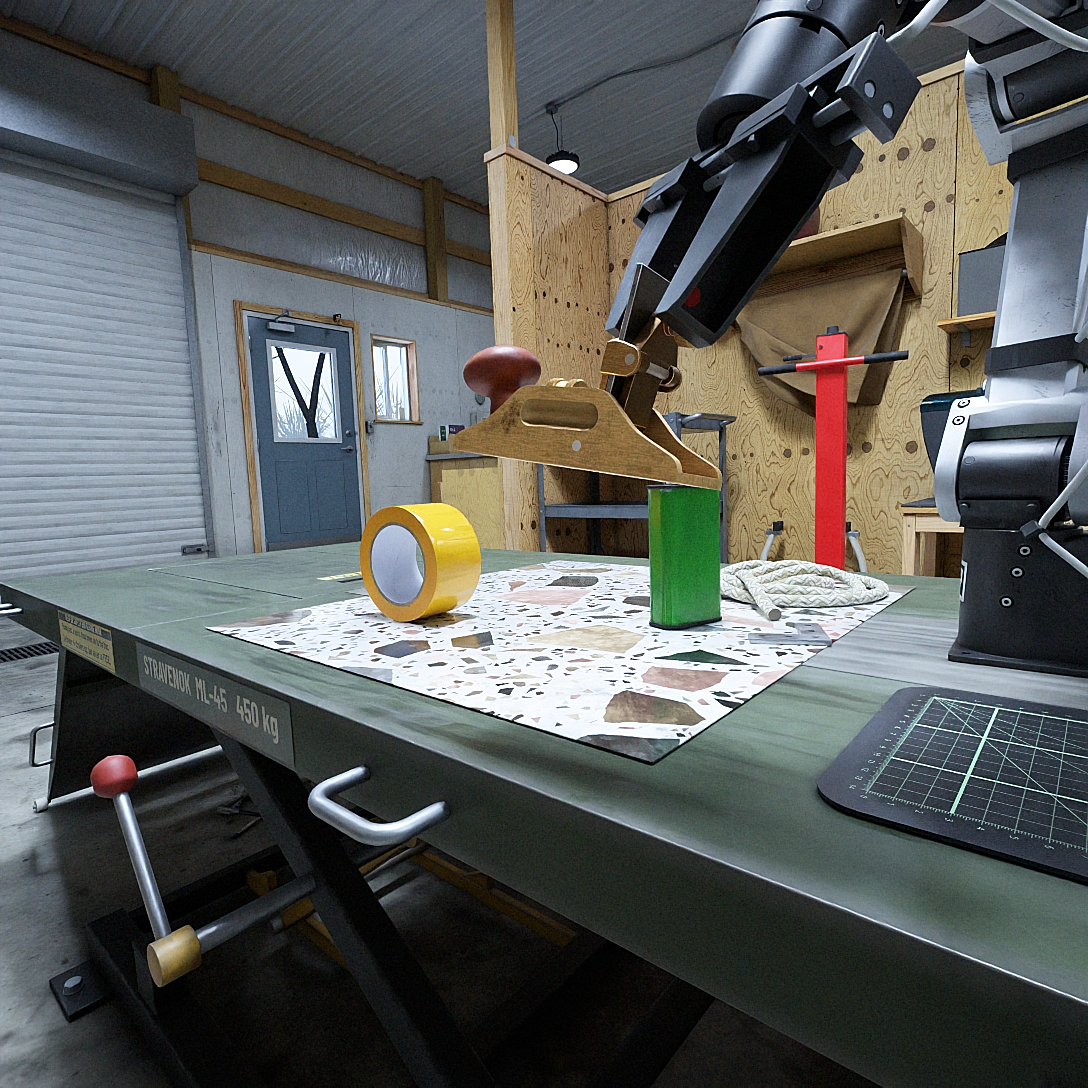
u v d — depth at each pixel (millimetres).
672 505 554
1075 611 419
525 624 608
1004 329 460
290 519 5448
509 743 341
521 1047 790
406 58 4622
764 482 3004
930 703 367
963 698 373
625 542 3546
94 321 4307
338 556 1259
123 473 4459
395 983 553
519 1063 768
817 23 261
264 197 5335
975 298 2310
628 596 728
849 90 214
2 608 995
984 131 472
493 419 321
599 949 897
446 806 331
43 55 4228
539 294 3032
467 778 320
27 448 4057
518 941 970
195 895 1045
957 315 2354
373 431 5962
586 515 2883
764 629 556
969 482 452
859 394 2654
